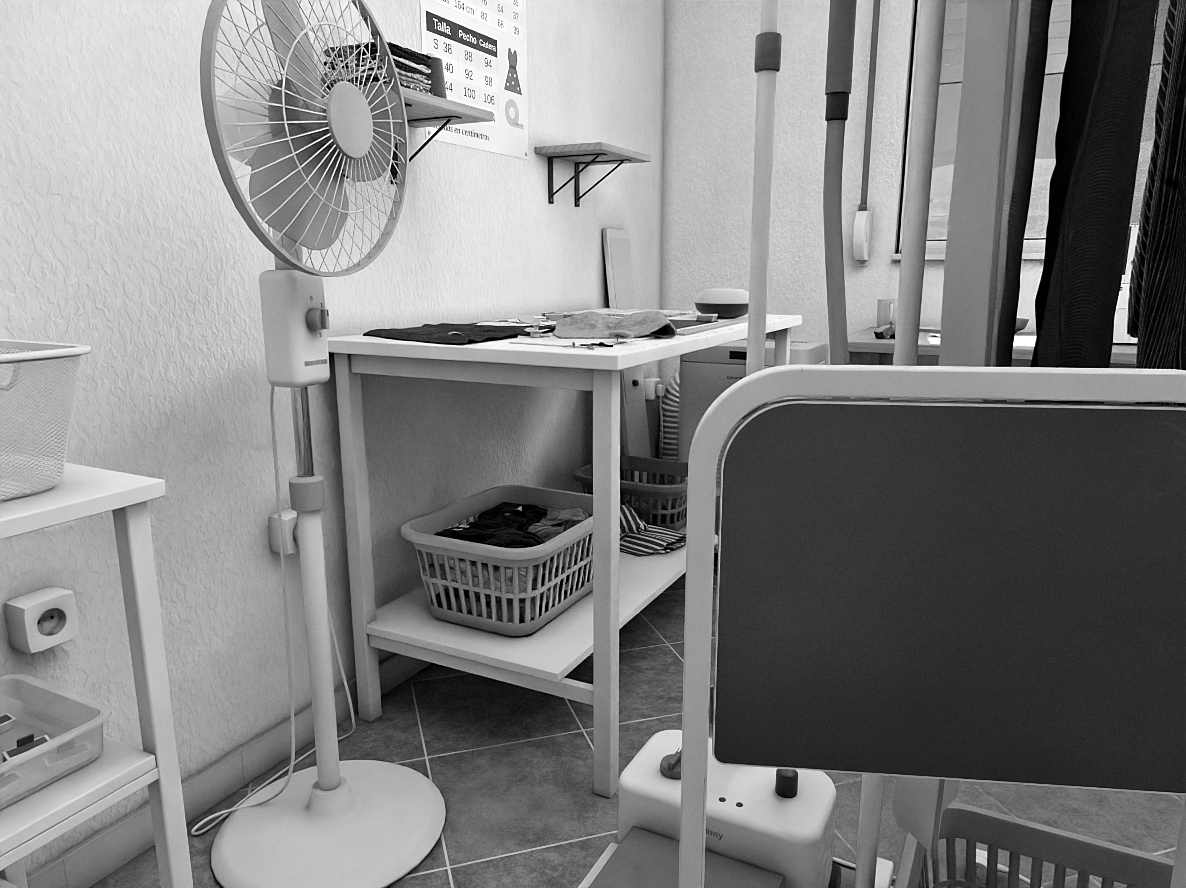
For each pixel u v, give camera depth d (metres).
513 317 2.200
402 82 1.489
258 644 1.551
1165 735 0.592
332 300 1.630
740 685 0.620
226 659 1.490
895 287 2.673
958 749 0.612
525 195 2.195
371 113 1.191
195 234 1.354
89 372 1.224
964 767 0.614
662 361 3.091
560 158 2.309
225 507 1.457
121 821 1.330
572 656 1.572
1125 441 0.553
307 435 1.269
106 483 0.853
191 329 1.364
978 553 0.579
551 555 1.635
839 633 0.603
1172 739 0.592
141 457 1.309
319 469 1.643
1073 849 1.102
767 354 2.446
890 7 2.529
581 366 1.334
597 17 2.439
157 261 1.300
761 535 0.594
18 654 1.174
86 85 1.181
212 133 0.978
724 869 1.127
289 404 1.560
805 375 0.566
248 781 1.547
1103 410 0.550
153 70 1.265
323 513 1.664
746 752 0.631
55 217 1.161
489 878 1.309
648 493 2.225
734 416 0.578
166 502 1.355
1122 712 0.592
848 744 0.620
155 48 1.265
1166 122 0.882
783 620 0.605
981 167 0.695
